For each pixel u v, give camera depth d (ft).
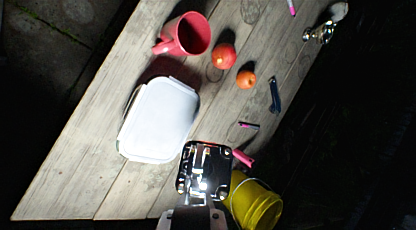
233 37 1.584
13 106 2.627
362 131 15.819
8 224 3.036
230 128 1.954
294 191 10.451
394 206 35.321
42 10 2.503
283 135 8.276
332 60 9.034
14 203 2.995
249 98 1.994
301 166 9.422
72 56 2.853
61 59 2.785
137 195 1.493
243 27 1.617
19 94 2.623
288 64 2.248
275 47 1.986
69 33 2.748
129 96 1.204
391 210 35.375
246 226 1.695
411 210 39.232
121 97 1.175
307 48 2.407
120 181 1.359
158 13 1.151
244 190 1.880
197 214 0.414
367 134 16.665
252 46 1.763
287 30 2.025
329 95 9.362
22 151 2.843
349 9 8.218
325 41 2.171
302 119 8.410
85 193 1.229
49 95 2.833
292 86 2.483
